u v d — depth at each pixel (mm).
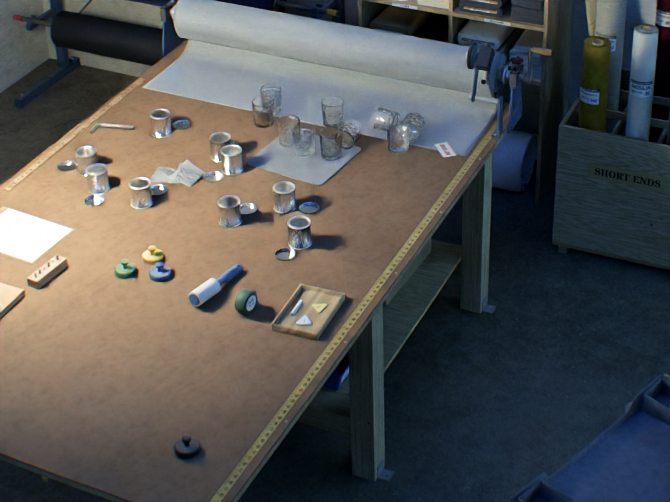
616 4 5659
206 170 4873
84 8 7276
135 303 4172
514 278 5824
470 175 4836
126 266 4301
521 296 5709
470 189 5361
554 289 5750
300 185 4782
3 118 7088
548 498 3310
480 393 5161
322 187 4770
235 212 4529
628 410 3578
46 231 4515
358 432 4665
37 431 3646
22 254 4394
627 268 5878
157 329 4057
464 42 6131
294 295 4178
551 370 5277
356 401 4604
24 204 4670
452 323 5550
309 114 5234
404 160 4930
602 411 5058
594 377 5235
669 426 3556
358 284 4262
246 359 3934
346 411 4694
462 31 6130
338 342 4005
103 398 3774
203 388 3818
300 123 5174
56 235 4495
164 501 3418
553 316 5584
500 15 6002
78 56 7618
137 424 3679
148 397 3781
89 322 4084
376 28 6289
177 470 3521
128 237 4494
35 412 3715
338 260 4378
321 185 4782
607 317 5573
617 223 5812
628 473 3401
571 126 5716
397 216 4605
